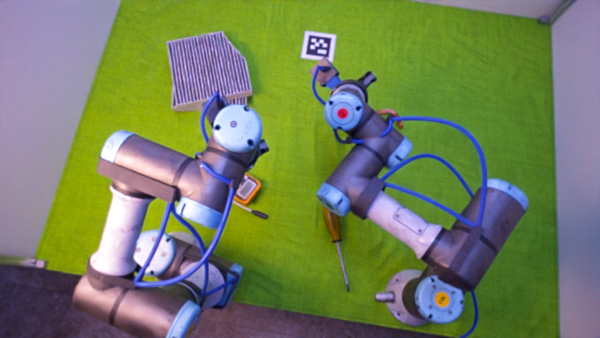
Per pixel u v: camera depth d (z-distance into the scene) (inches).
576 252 36.86
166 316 21.98
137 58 45.30
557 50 44.99
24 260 36.43
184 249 32.15
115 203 21.59
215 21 46.77
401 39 46.27
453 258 23.07
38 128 36.77
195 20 46.79
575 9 42.74
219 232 20.22
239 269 32.14
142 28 46.43
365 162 26.29
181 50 43.83
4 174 33.47
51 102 38.02
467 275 22.63
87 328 68.66
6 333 68.30
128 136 21.25
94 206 40.45
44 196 39.14
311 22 46.82
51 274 71.16
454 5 47.41
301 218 40.28
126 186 20.92
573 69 41.54
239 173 21.11
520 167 41.98
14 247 36.00
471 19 47.15
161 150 21.06
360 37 46.30
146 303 22.22
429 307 30.26
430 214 40.49
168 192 20.30
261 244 39.52
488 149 42.52
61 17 37.50
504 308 37.97
